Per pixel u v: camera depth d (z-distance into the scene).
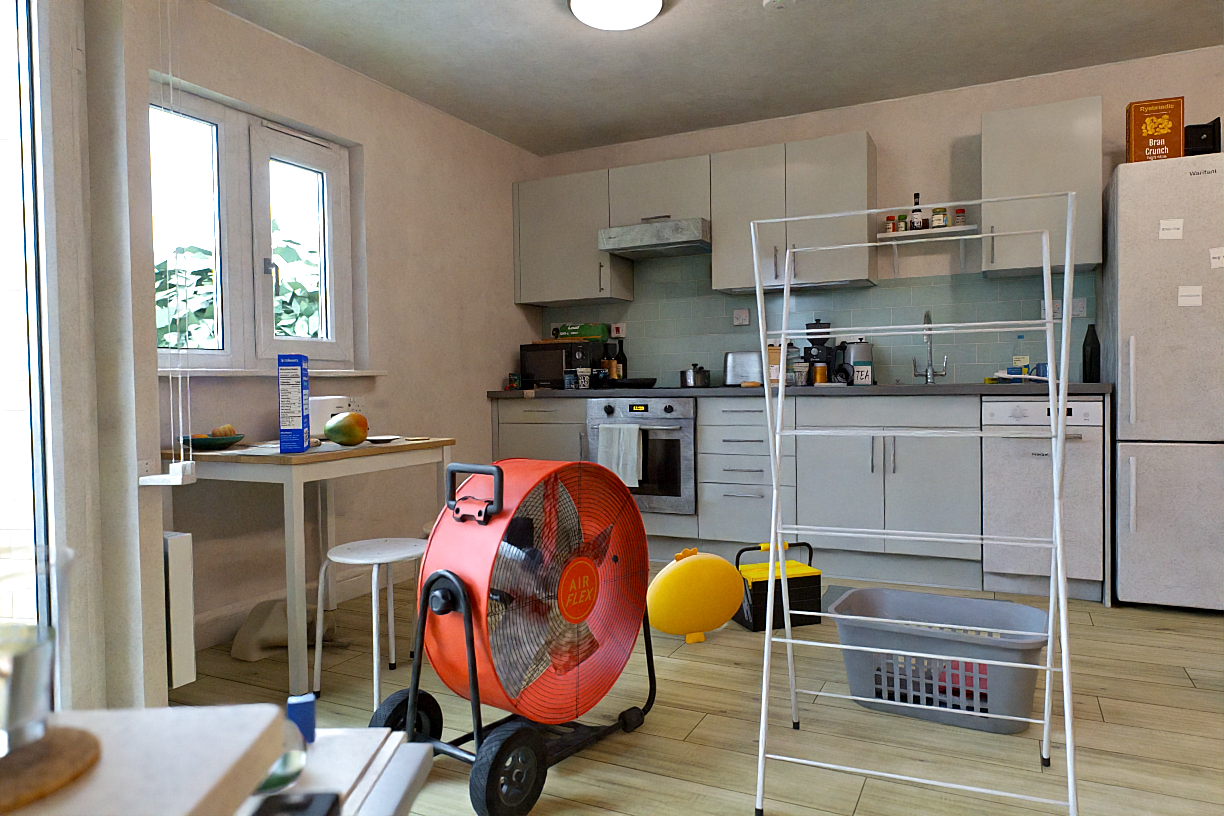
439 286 4.169
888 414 3.617
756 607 3.005
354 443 2.757
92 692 1.926
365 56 3.471
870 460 3.658
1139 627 2.986
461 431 4.331
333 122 3.517
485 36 3.291
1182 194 3.062
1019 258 3.596
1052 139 3.526
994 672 2.091
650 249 4.364
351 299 3.732
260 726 0.413
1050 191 3.535
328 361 3.604
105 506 1.984
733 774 1.926
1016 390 3.349
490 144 4.586
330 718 2.290
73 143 1.893
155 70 2.783
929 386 3.500
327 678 2.605
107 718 0.426
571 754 1.959
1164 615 3.128
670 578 2.821
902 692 2.286
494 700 1.879
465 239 4.371
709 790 1.852
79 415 1.898
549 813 1.765
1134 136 3.291
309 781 0.750
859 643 2.269
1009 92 3.880
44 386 1.833
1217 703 2.290
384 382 3.798
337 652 2.858
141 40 2.009
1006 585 3.489
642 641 2.922
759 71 3.715
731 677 2.554
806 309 4.335
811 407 3.769
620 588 2.325
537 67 3.623
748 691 2.437
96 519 1.971
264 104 3.191
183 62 2.878
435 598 1.793
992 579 3.513
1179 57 3.577
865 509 3.674
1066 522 3.307
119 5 1.945
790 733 2.143
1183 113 3.233
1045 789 1.831
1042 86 3.818
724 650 2.810
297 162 3.440
